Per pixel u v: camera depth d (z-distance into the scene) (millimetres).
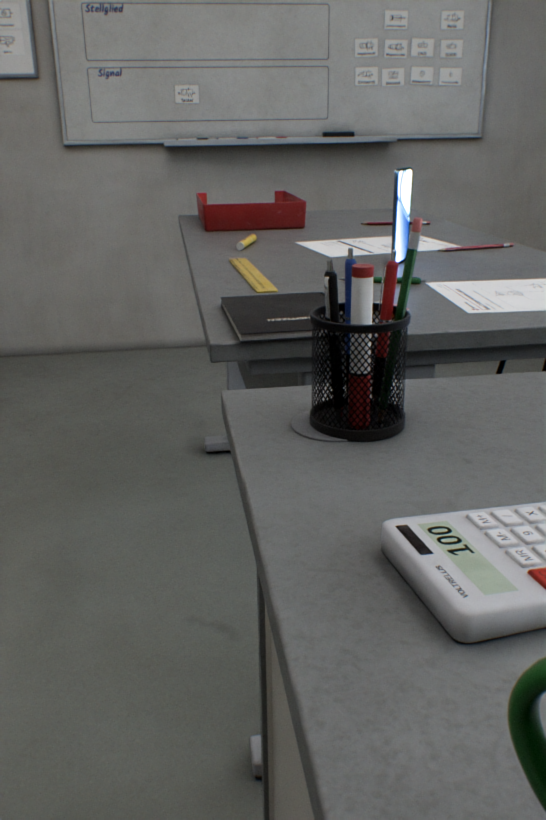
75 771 1216
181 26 3056
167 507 2053
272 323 935
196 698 1367
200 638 1527
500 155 3440
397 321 587
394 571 436
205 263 1417
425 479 547
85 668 1447
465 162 3429
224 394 727
